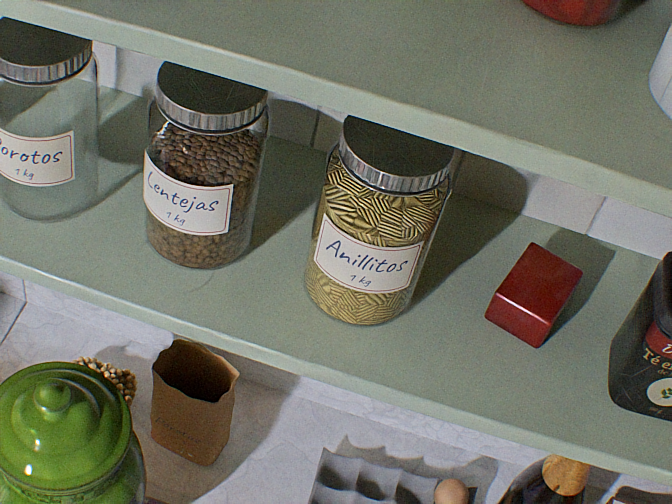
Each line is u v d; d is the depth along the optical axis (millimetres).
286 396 1242
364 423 1231
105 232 858
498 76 620
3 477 906
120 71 978
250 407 1221
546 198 937
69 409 881
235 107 724
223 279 842
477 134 582
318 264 796
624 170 574
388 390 790
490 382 809
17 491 896
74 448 866
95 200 883
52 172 802
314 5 643
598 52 663
